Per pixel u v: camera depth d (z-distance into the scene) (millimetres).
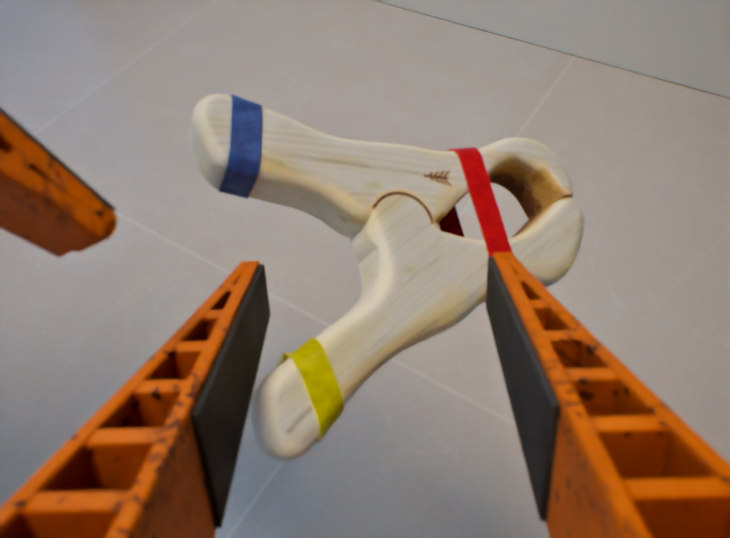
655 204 591
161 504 73
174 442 78
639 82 702
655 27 665
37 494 70
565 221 152
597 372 88
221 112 128
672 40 665
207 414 89
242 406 110
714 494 66
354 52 780
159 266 592
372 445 469
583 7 694
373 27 810
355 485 452
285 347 527
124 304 568
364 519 437
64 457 76
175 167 675
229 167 127
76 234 85
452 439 467
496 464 453
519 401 105
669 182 607
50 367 533
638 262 552
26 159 77
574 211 154
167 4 886
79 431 81
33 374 530
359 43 791
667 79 698
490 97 706
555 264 147
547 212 153
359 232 140
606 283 541
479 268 139
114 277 588
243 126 129
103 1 904
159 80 775
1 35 869
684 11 638
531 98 700
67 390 518
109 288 580
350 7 844
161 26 851
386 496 445
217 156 127
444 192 142
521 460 453
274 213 622
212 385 92
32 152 78
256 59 787
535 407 93
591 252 563
